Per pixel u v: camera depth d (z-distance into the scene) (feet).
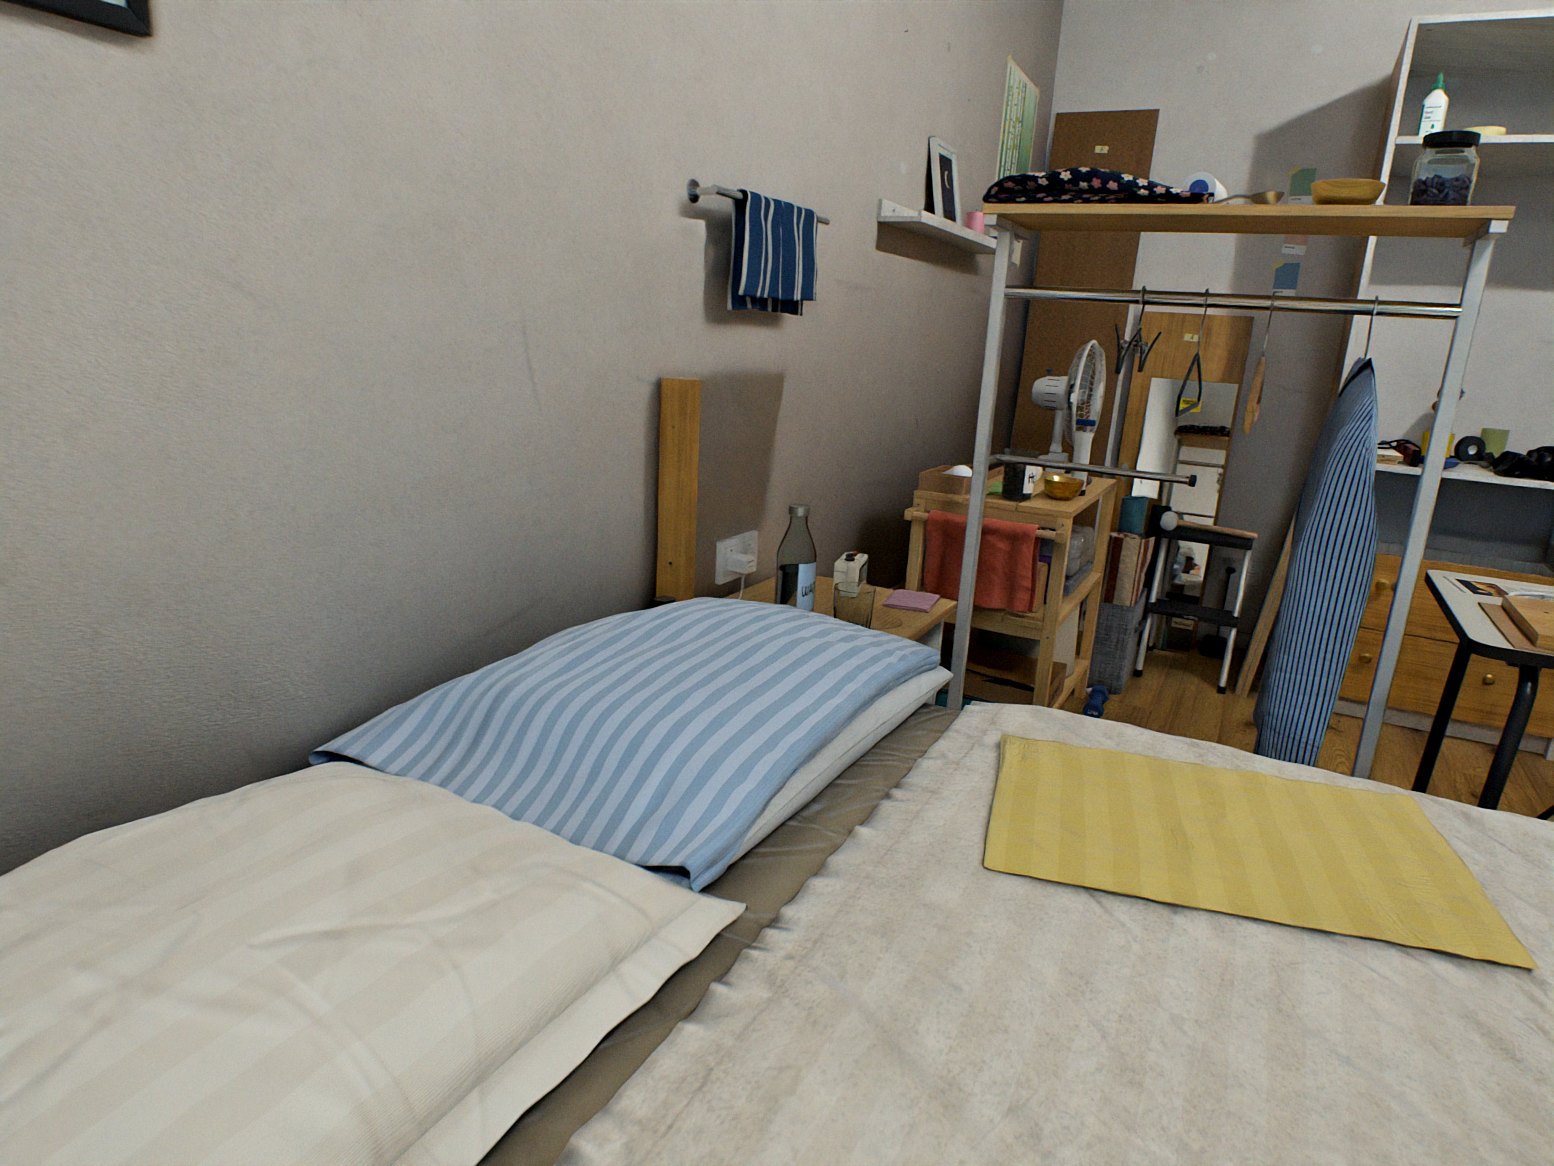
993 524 7.487
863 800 3.761
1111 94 11.243
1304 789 3.724
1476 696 9.086
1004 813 3.395
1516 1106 2.194
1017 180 5.029
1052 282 11.818
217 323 3.072
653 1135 2.030
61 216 2.626
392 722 3.590
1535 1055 2.364
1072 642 9.140
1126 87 11.153
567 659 3.777
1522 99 9.506
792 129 6.130
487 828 2.728
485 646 4.443
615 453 5.070
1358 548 4.171
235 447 3.199
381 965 2.104
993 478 8.902
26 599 2.715
